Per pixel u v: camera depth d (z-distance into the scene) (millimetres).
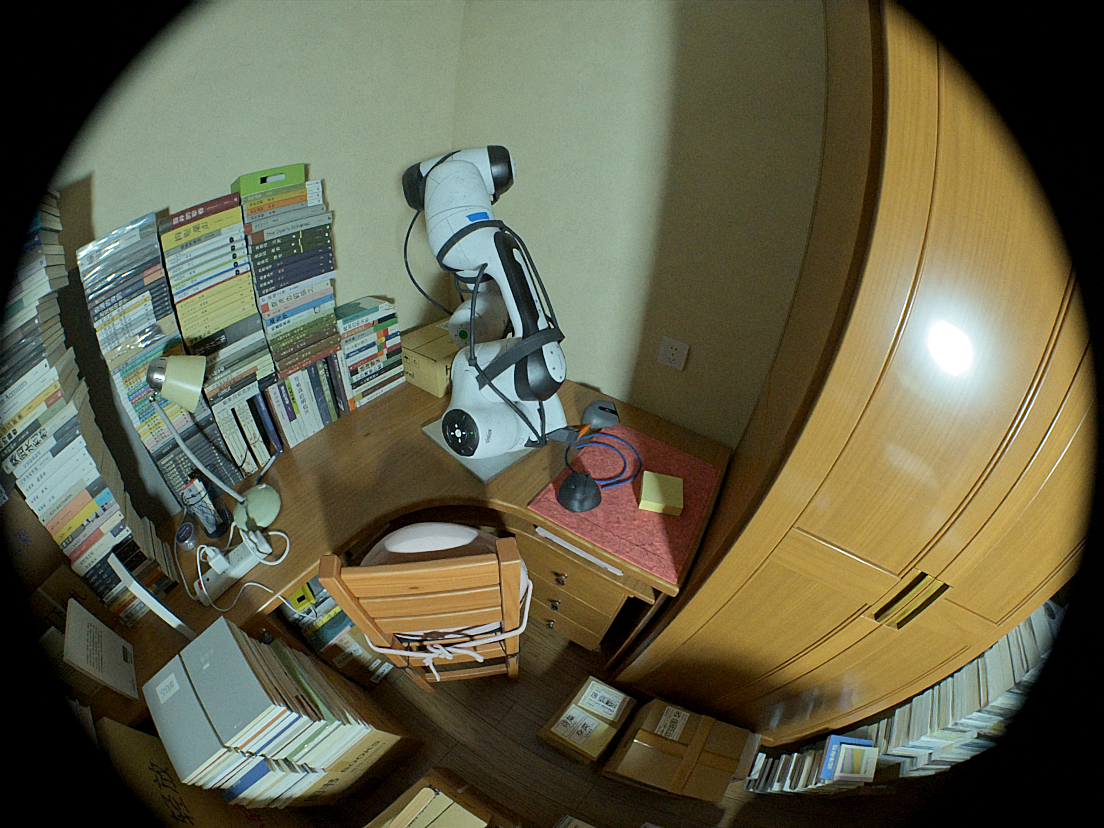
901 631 324
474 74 812
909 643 321
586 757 732
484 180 533
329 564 487
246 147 477
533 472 901
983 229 104
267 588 539
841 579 383
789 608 474
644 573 685
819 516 382
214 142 388
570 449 981
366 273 1039
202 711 231
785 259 693
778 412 503
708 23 404
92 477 251
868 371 270
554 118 806
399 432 985
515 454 929
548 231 1038
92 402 331
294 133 568
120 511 318
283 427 842
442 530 580
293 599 678
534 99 793
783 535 422
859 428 303
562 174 906
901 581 310
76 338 252
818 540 389
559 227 1011
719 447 1029
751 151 591
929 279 183
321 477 814
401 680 1024
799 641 487
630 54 574
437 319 1419
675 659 741
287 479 790
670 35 481
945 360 201
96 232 215
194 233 415
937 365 211
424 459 907
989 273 119
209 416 620
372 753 544
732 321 864
